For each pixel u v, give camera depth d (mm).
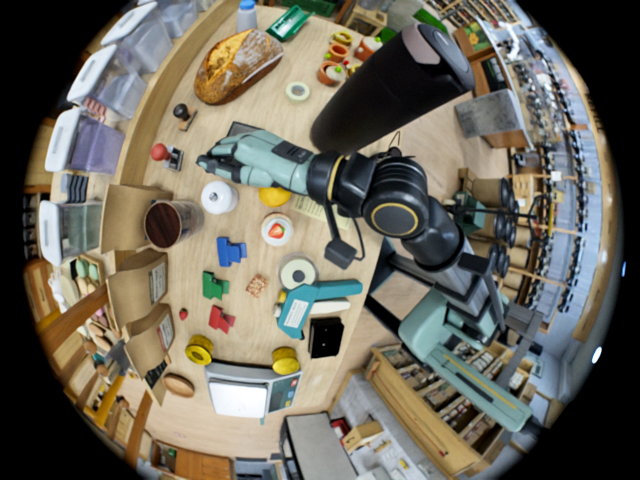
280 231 326
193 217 283
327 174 175
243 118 334
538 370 953
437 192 1674
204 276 353
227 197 271
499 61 989
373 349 1690
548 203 1514
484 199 1552
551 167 1319
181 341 358
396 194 149
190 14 144
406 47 95
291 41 316
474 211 1266
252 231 383
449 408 783
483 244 1476
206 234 353
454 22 1485
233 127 319
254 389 350
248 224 379
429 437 647
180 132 293
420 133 1508
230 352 406
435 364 434
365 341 1696
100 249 132
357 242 463
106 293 208
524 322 343
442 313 469
